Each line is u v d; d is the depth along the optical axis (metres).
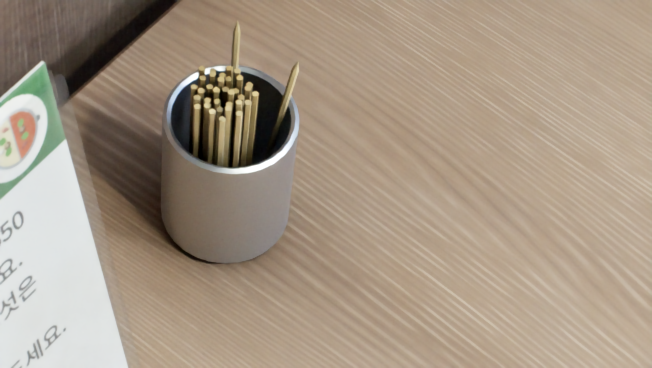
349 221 0.570
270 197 0.534
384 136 0.589
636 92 0.607
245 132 0.521
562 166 0.588
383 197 0.576
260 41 0.606
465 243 0.568
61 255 0.438
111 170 0.573
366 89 0.599
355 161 0.582
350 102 0.595
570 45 0.616
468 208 0.576
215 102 0.511
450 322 0.552
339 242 0.565
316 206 0.572
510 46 0.614
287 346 0.543
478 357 0.546
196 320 0.545
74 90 0.637
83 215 0.438
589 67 0.612
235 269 0.556
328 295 0.554
